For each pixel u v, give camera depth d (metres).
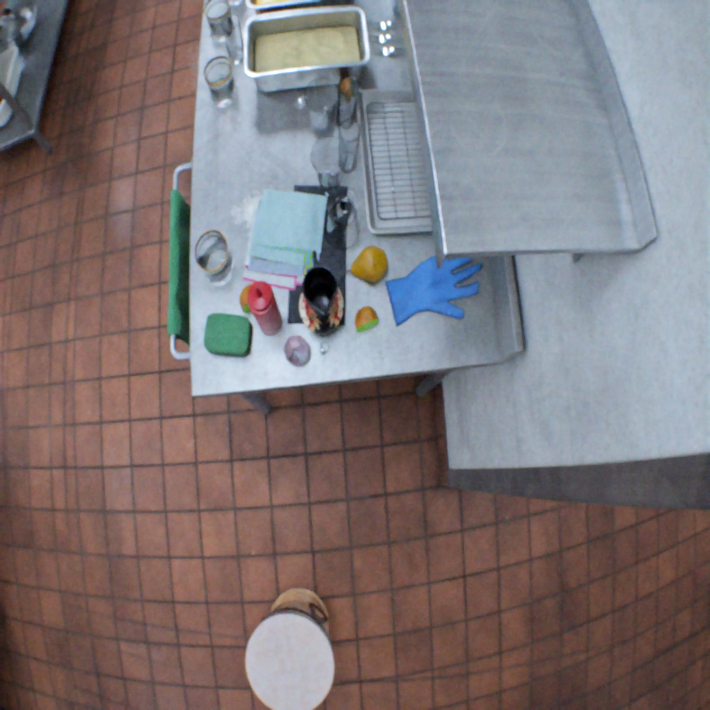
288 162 1.138
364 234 1.112
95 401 1.949
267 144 1.146
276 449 1.930
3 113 1.820
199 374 1.063
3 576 1.811
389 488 1.911
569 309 0.768
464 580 1.855
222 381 1.061
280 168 1.136
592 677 1.772
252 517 1.889
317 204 1.106
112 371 1.969
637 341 0.559
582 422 0.739
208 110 1.162
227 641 1.811
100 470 1.905
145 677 1.773
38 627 1.782
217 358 1.068
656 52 0.414
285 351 1.040
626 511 1.889
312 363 1.068
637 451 0.565
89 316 2.005
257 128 1.153
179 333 1.103
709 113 0.343
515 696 1.771
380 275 1.056
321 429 1.943
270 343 1.074
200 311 1.083
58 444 1.917
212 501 1.896
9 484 1.882
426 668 1.799
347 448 1.933
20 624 1.778
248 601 1.838
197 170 1.136
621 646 1.790
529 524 1.887
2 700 1.698
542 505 1.899
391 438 1.940
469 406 1.461
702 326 0.411
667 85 0.409
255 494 1.903
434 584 1.854
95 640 1.789
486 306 1.090
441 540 1.880
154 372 1.970
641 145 0.493
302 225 1.092
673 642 1.777
